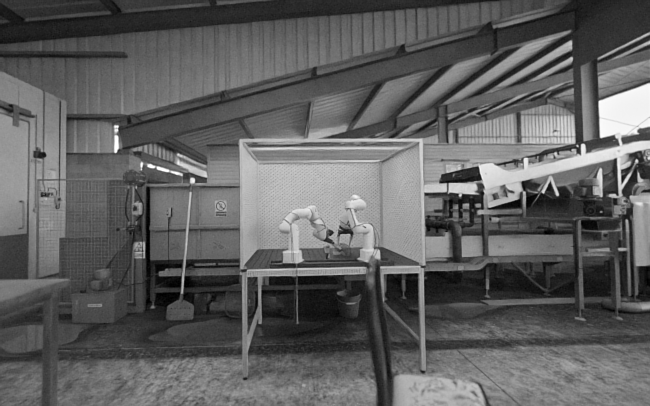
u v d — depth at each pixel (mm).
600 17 5797
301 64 6239
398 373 2063
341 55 6282
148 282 3712
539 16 6629
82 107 6056
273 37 6279
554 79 12654
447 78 9435
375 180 3063
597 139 4099
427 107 12890
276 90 6075
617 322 2904
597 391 1839
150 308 3466
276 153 7195
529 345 2458
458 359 2241
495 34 6206
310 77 6018
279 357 2303
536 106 18927
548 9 6460
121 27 5921
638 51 13072
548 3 6466
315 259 2196
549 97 18839
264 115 8109
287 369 2131
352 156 7259
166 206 3508
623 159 3872
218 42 6200
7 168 4467
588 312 3181
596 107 6274
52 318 1318
